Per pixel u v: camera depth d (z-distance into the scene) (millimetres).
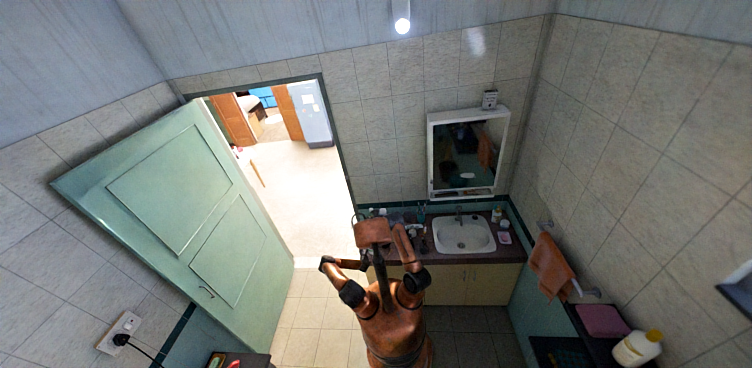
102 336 1180
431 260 1809
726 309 625
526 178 1629
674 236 736
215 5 1328
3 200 926
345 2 1271
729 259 612
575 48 1086
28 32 1027
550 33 1254
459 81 1456
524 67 1382
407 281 1259
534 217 1564
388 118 1637
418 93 1520
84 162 1076
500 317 2140
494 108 1458
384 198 2085
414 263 1250
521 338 1913
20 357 937
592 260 1083
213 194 1755
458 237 2050
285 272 2654
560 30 1176
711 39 614
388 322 1271
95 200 1079
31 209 993
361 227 952
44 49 1070
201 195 1649
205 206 1674
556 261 1211
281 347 2243
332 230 3276
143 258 1255
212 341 1806
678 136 704
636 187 846
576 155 1133
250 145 5833
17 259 948
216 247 1734
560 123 1230
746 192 571
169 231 1402
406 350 1256
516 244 1780
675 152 715
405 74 1458
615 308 948
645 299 846
